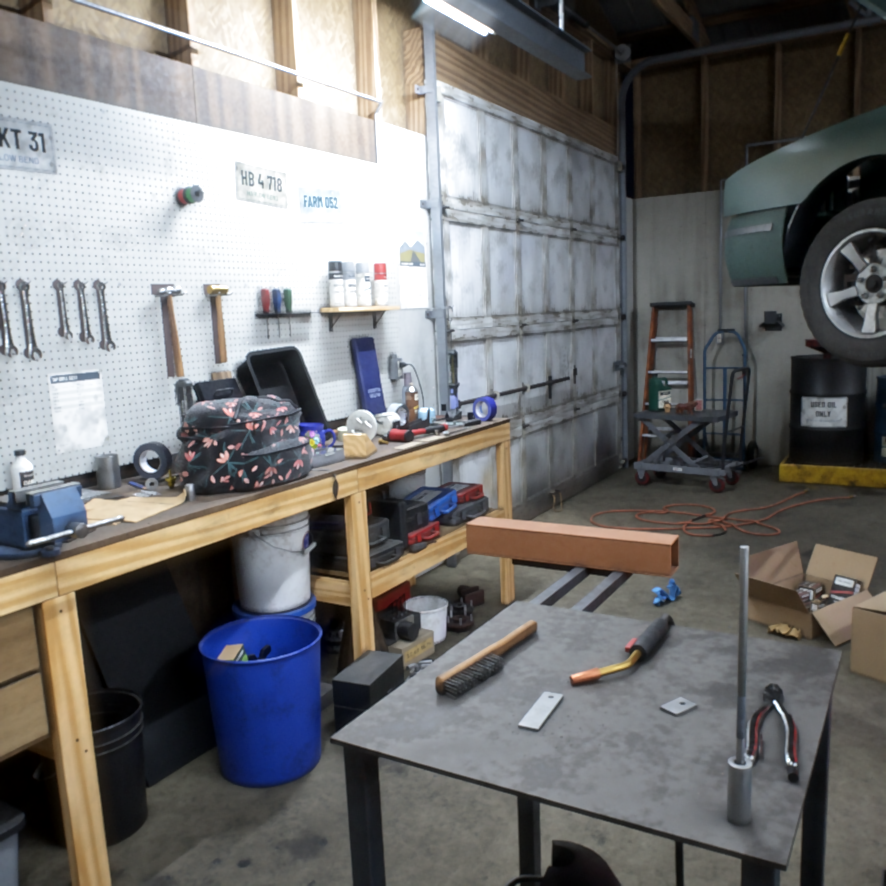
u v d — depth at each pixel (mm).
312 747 2706
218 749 2688
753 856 863
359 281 3905
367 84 4121
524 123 5467
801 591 3913
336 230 3834
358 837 1167
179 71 3035
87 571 2057
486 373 5172
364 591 3090
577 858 1363
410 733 1150
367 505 3409
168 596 2987
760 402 7296
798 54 6819
